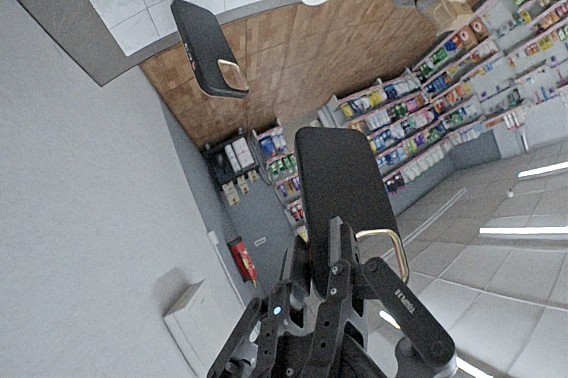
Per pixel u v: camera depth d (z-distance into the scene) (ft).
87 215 1.290
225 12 0.972
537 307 2.646
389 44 9.548
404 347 0.214
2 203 0.558
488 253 5.483
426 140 14.459
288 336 0.343
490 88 9.830
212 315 2.328
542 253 3.580
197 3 0.829
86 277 1.046
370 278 0.319
